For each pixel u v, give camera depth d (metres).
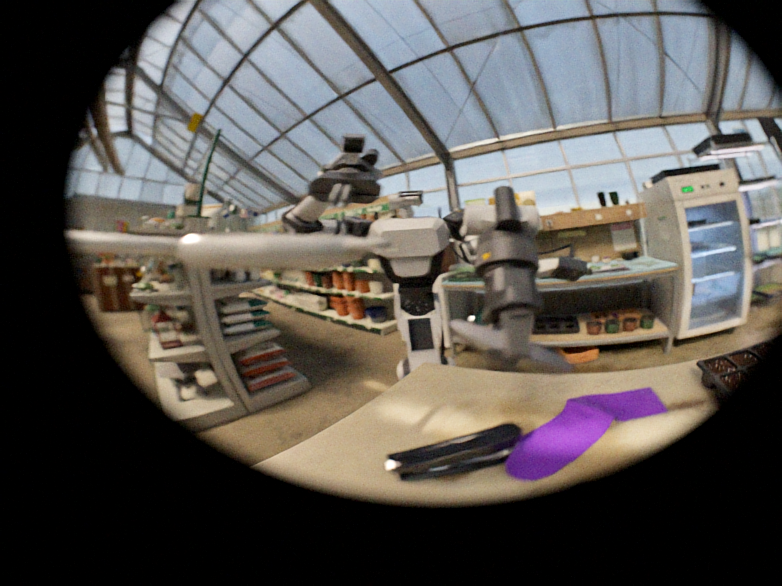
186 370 0.457
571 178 1.929
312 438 0.142
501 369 1.180
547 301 1.859
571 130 1.911
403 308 0.807
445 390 0.308
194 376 0.502
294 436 0.436
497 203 0.324
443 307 1.669
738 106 0.935
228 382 0.542
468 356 1.442
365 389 0.979
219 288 0.746
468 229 0.358
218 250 0.108
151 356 0.315
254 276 0.963
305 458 0.096
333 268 2.469
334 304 2.334
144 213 2.550
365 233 0.815
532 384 0.293
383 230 0.740
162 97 1.456
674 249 1.018
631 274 1.037
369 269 2.205
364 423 0.200
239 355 0.727
